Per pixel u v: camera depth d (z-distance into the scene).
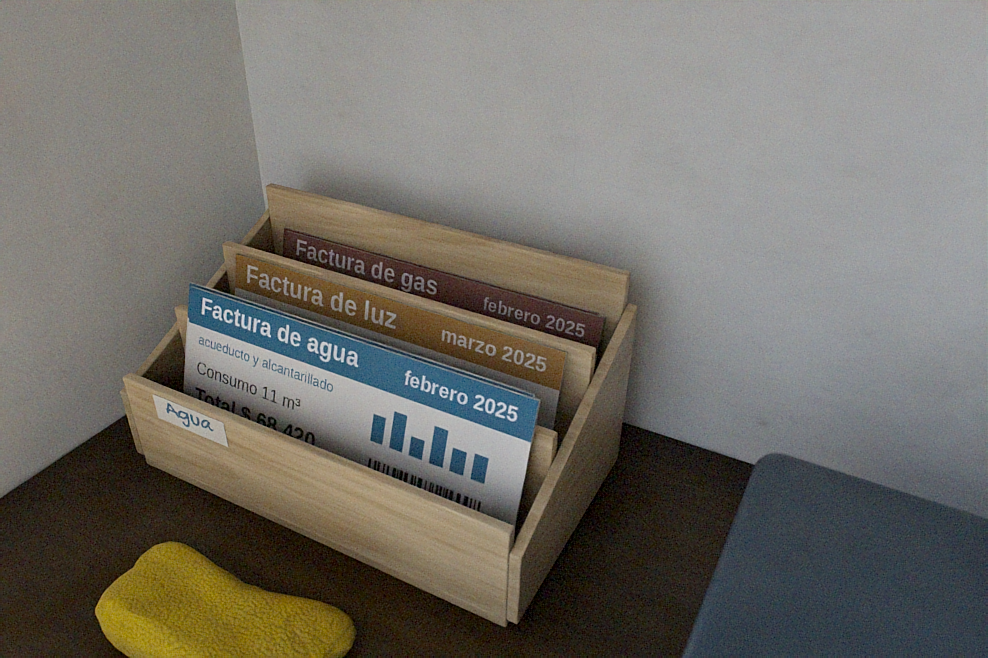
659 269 0.445
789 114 0.374
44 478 0.452
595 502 0.444
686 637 0.371
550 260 0.416
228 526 0.424
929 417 0.412
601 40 0.400
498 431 0.366
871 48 0.346
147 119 0.463
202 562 0.382
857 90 0.356
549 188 0.454
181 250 0.512
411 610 0.381
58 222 0.430
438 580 0.380
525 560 0.351
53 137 0.414
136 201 0.471
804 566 0.240
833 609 0.227
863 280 0.395
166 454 0.447
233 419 0.402
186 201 0.505
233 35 0.503
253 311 0.419
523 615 0.379
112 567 0.399
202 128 0.501
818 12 0.349
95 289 0.462
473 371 0.411
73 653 0.358
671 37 0.383
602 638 0.369
